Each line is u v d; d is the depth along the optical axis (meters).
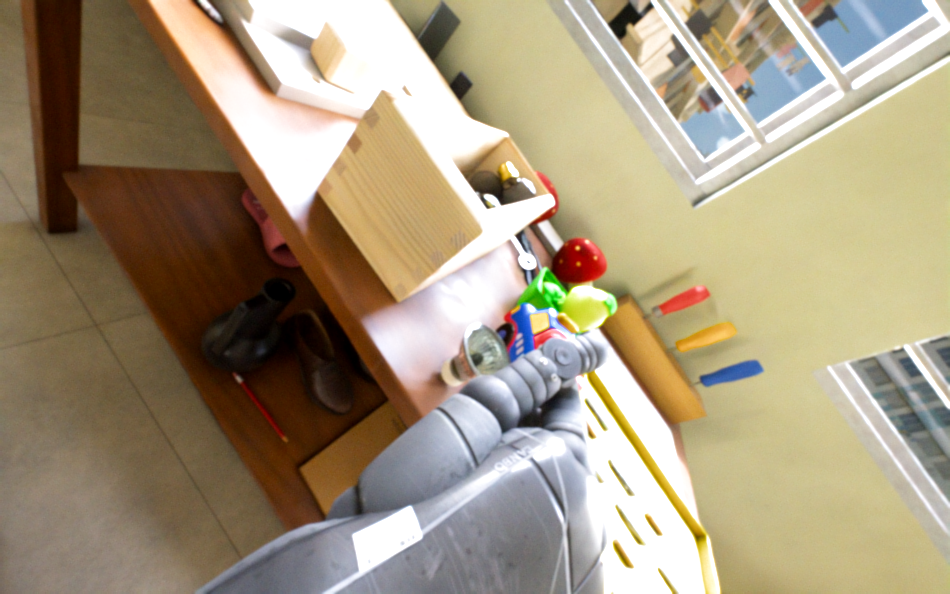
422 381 0.233
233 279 0.672
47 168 0.541
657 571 0.324
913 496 0.621
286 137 0.261
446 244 0.219
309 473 0.583
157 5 0.234
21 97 0.725
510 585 0.063
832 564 0.675
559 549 0.071
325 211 0.250
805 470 0.650
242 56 0.273
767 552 0.730
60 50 0.429
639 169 0.639
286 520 0.535
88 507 0.514
